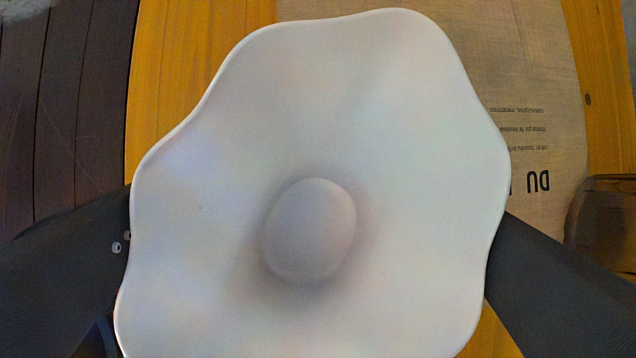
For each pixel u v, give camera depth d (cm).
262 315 10.5
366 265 10.3
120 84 71.0
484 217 7.8
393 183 10.1
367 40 8.6
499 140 7.8
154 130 17.2
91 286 6.0
